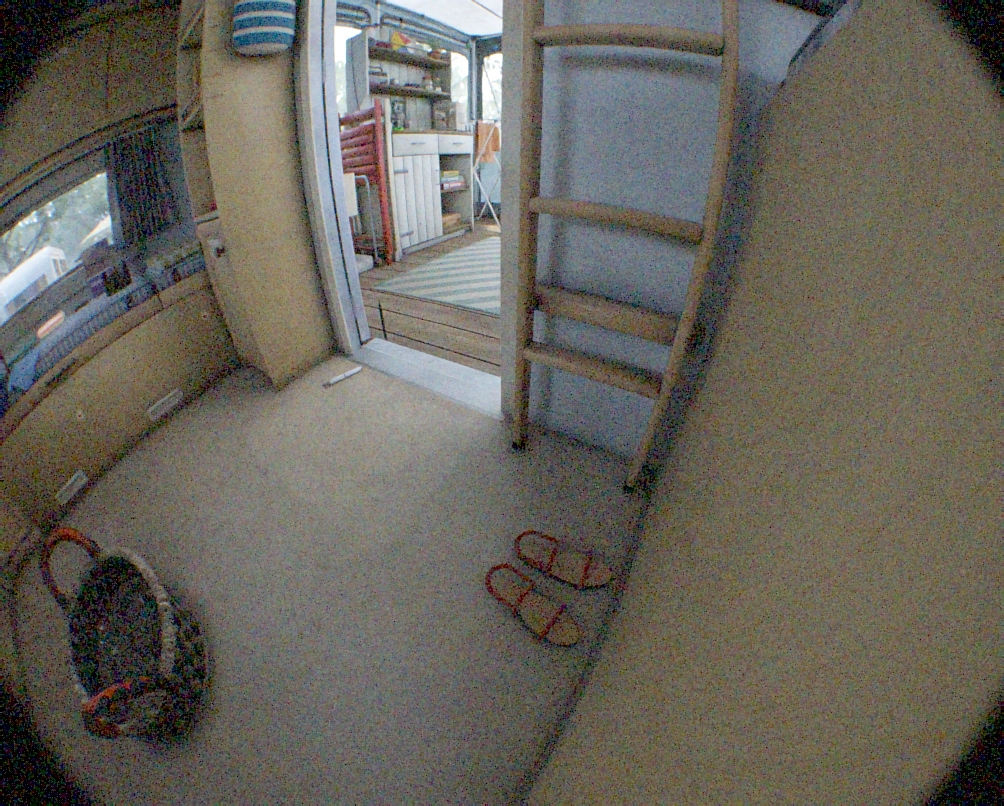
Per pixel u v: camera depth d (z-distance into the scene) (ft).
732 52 0.691
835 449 0.317
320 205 2.608
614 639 1.270
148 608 1.161
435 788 0.878
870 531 0.199
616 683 0.859
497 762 1.007
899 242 0.202
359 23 4.149
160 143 2.423
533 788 0.860
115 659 0.778
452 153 6.773
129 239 2.549
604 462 2.496
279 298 2.824
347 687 1.235
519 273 1.761
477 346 3.809
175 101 2.036
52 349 1.243
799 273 0.556
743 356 0.938
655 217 1.260
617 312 1.757
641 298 1.833
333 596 1.631
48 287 1.540
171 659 0.821
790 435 0.474
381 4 4.173
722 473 0.821
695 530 0.875
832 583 0.227
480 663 1.414
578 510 2.169
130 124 1.650
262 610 1.473
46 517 1.139
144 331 2.234
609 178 1.539
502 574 1.821
